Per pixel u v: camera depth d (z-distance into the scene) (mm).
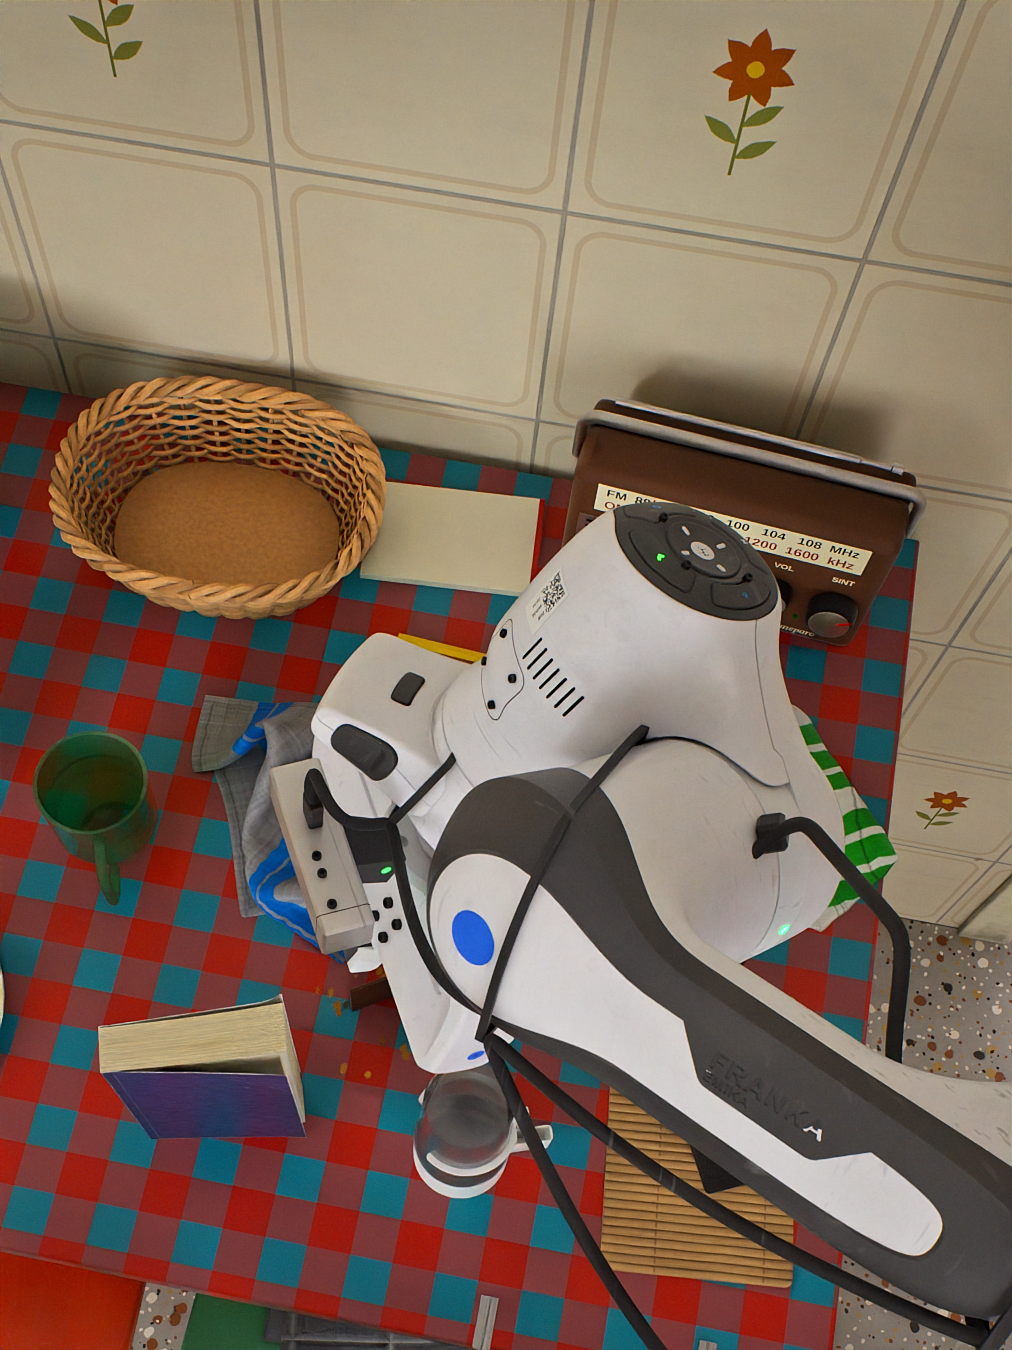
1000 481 1110
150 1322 1709
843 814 1076
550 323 1051
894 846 1699
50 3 890
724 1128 480
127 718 1118
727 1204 999
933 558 1208
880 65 822
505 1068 528
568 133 903
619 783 516
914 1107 444
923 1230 446
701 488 1027
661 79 857
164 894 1072
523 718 579
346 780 746
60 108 961
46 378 1219
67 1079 1027
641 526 536
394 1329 975
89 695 1124
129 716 1118
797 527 1022
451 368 1114
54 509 1094
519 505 1173
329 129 935
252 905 1068
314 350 1125
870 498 1025
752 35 821
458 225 986
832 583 1063
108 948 1058
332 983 1051
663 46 837
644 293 1008
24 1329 1266
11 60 934
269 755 1058
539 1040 521
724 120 873
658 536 534
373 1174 1007
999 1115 443
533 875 486
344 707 633
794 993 1051
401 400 1158
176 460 1182
